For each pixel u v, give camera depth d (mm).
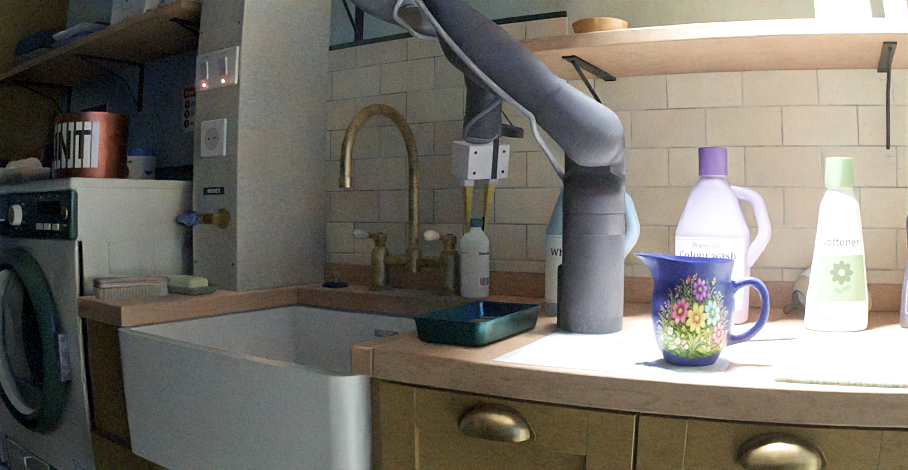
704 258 832
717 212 1065
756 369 739
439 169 1584
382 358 902
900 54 982
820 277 956
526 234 1480
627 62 1233
